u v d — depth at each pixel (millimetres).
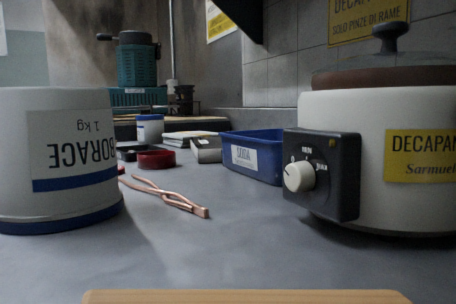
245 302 151
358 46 684
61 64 2026
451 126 237
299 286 208
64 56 2028
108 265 241
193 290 155
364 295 171
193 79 1647
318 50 796
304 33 839
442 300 190
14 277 226
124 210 366
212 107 1463
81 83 2085
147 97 1413
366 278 215
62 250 267
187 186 467
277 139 648
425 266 229
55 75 2020
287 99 928
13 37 1915
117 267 237
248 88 1131
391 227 254
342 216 256
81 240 287
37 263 246
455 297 193
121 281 218
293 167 276
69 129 306
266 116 998
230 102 1275
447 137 237
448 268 226
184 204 359
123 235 296
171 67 1996
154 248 267
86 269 235
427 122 237
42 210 303
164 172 568
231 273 225
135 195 426
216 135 914
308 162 281
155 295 147
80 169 315
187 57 1706
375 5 636
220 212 352
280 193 421
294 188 277
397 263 234
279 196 408
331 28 747
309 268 230
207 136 896
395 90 241
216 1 944
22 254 262
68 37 2025
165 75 2140
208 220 329
